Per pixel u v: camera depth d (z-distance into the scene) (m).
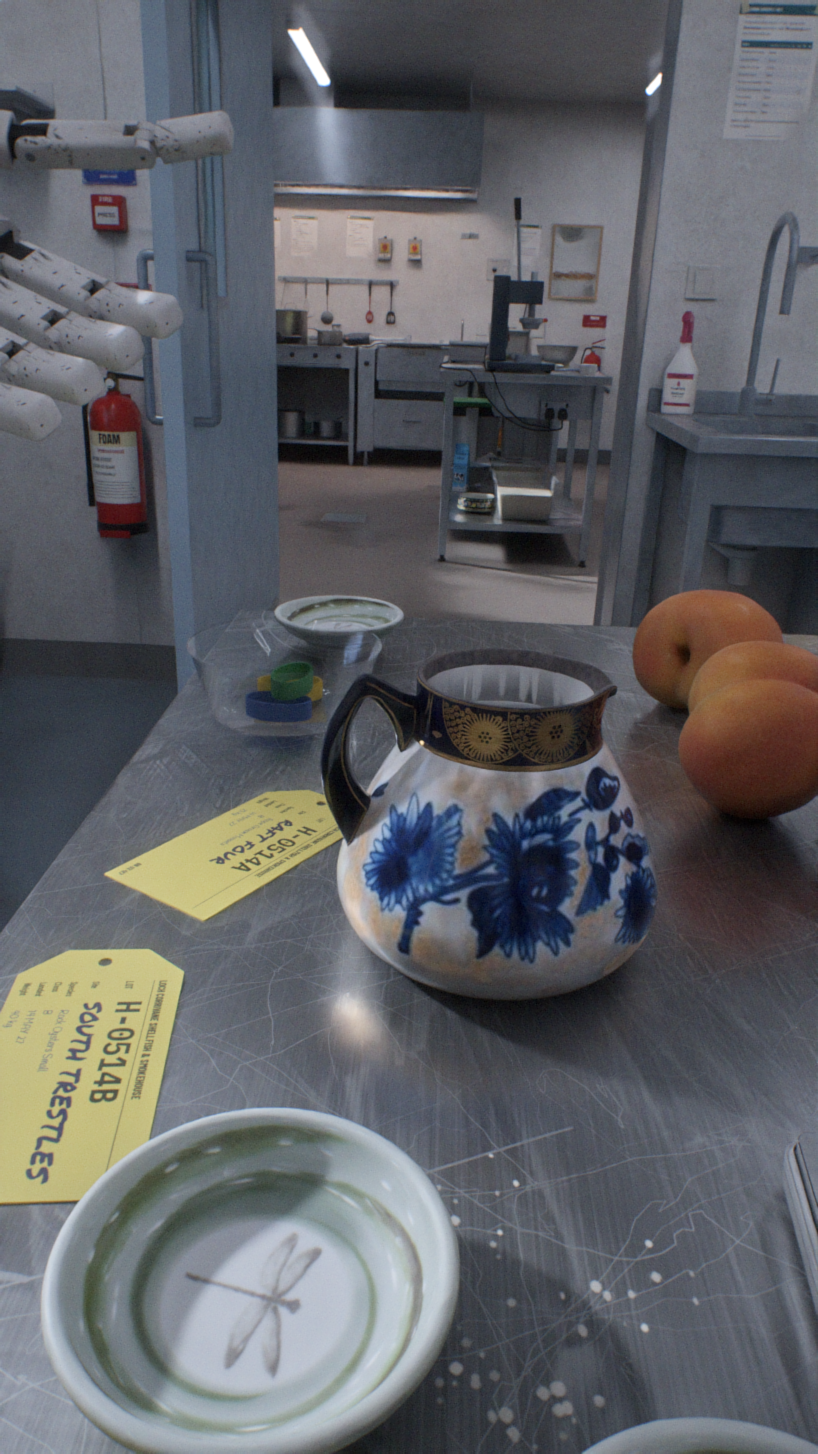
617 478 3.204
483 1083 0.330
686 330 2.752
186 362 1.951
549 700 0.403
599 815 0.356
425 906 0.351
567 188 8.036
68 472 3.096
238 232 2.351
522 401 4.835
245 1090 0.323
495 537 5.695
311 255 8.302
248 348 2.528
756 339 2.724
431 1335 0.222
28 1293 0.254
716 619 0.600
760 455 2.332
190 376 1.986
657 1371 0.241
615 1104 0.323
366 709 0.638
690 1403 0.234
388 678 0.694
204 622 2.202
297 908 0.423
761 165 2.704
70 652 3.309
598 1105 0.322
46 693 3.184
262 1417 0.218
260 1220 0.267
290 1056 0.338
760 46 2.603
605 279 8.269
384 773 0.382
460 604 4.338
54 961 0.382
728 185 2.725
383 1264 0.254
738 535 2.469
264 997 0.367
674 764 0.574
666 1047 0.349
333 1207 0.270
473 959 0.346
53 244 2.858
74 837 0.473
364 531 5.730
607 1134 0.311
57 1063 0.331
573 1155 0.302
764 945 0.409
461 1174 0.294
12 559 3.207
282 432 8.261
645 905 0.370
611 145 7.910
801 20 2.577
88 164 0.409
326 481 7.387
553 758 0.350
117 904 0.421
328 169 7.176
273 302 2.840
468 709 0.346
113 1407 0.205
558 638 0.795
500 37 6.131
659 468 2.940
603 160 7.951
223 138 0.398
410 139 7.082
